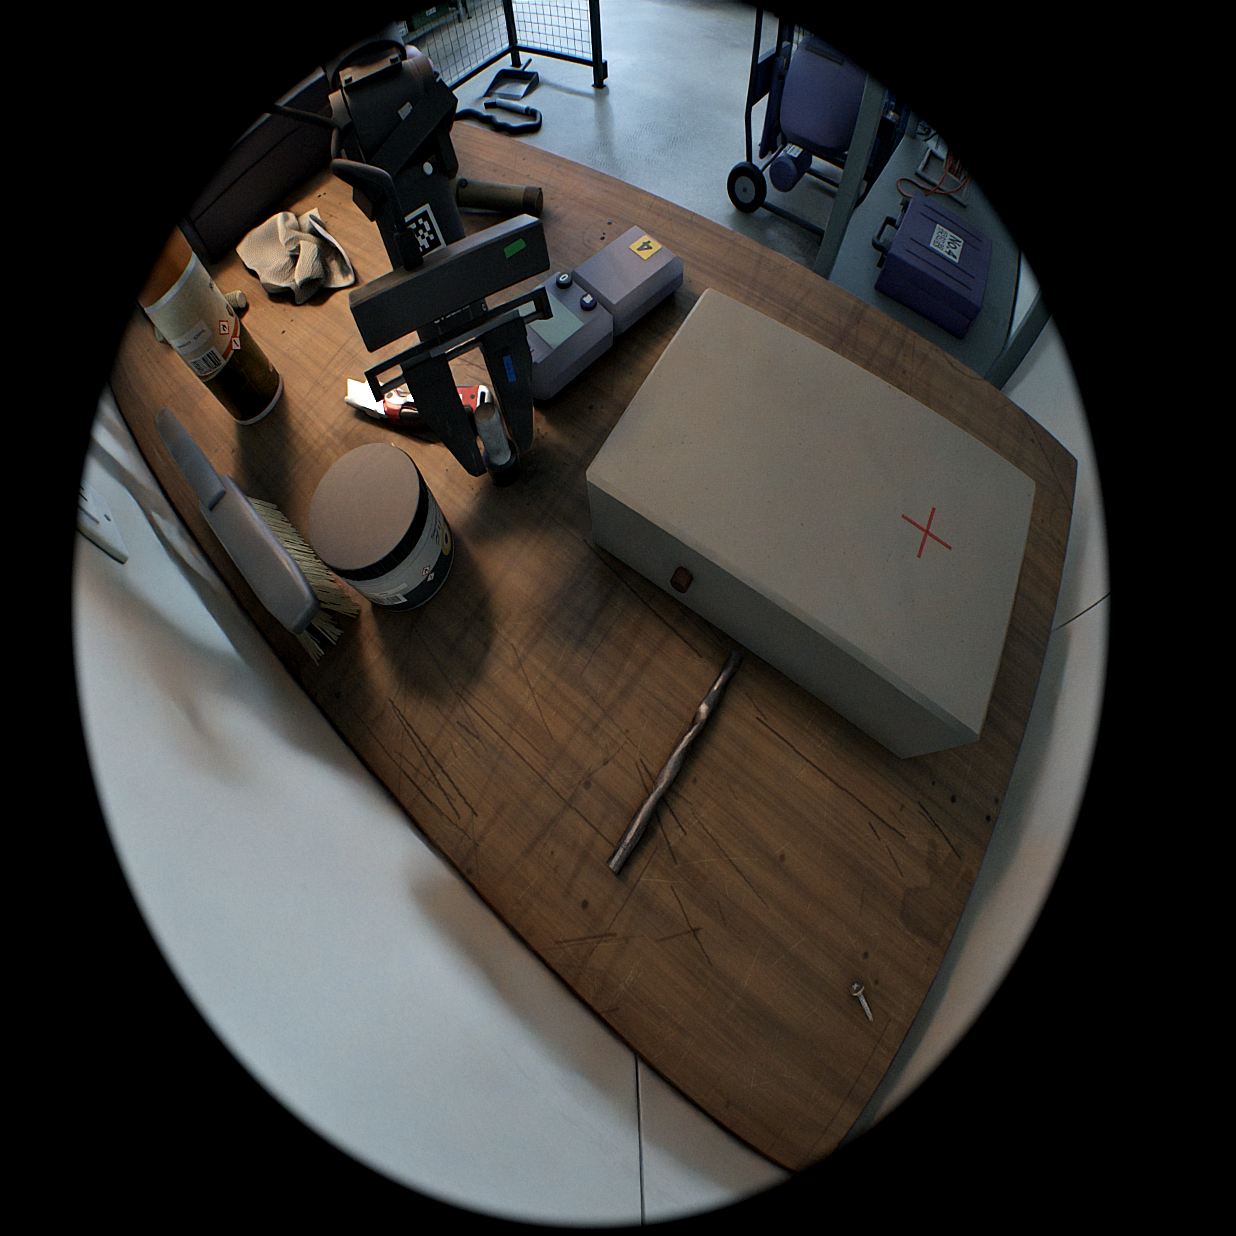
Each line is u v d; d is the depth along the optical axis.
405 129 0.257
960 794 0.301
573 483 0.401
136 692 0.173
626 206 0.514
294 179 0.589
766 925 0.288
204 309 0.354
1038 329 0.661
